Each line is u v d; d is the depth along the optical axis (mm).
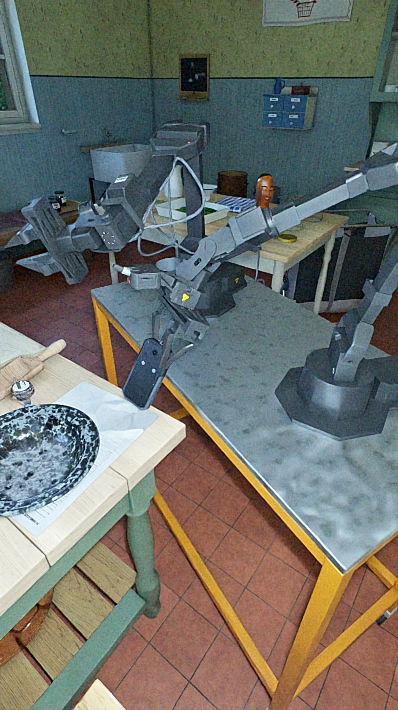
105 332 1221
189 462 1666
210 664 1084
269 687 885
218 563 1314
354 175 503
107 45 3448
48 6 2957
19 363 875
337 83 3025
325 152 3305
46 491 572
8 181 3167
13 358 871
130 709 1005
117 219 613
